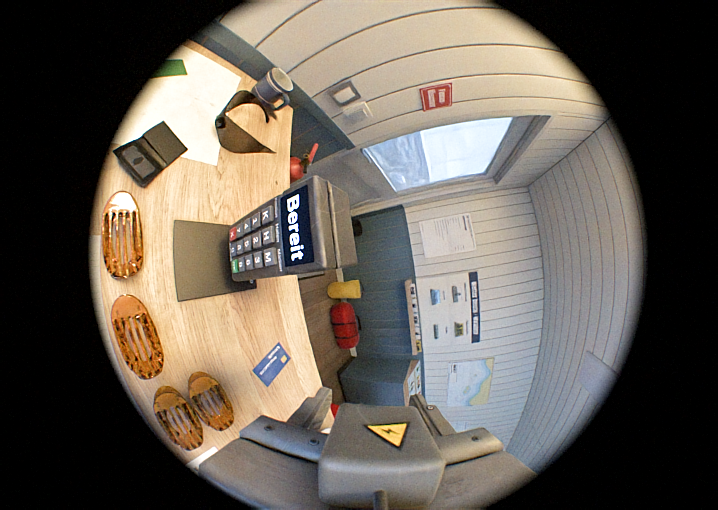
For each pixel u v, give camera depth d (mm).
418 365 1760
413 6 119
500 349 1444
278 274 148
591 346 464
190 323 153
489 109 449
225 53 142
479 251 1583
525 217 1359
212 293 194
